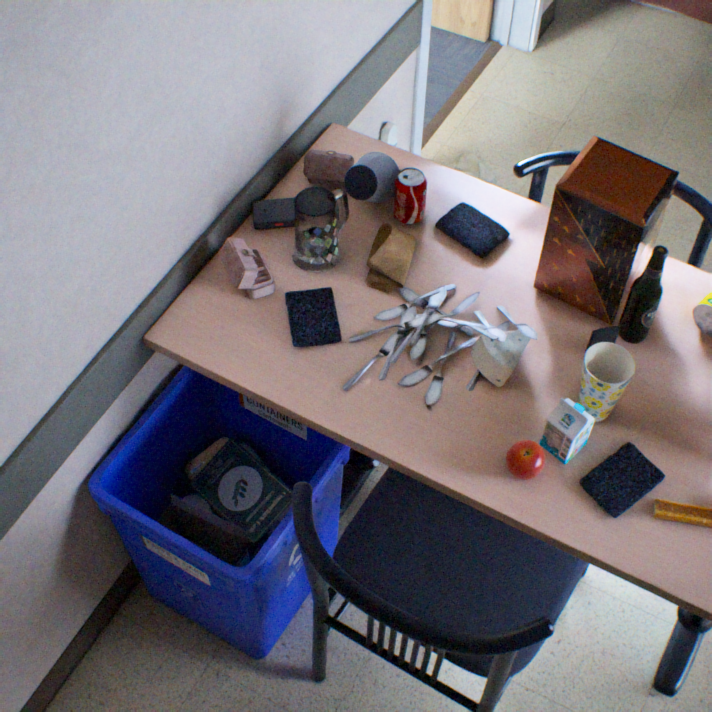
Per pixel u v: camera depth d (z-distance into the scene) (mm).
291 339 1890
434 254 2021
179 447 2195
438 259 2014
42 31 1310
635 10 3788
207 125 1815
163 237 1842
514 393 1826
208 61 1724
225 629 2194
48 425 1715
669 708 2203
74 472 1895
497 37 3625
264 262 1955
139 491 2111
